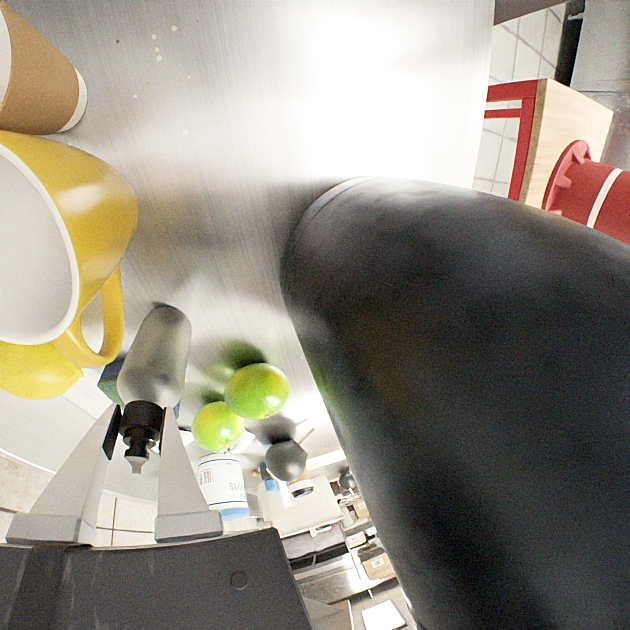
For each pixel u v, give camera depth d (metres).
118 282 0.114
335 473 0.927
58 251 0.086
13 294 0.057
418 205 0.079
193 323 0.196
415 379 0.056
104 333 0.109
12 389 0.090
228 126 0.102
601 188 0.158
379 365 0.068
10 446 0.100
